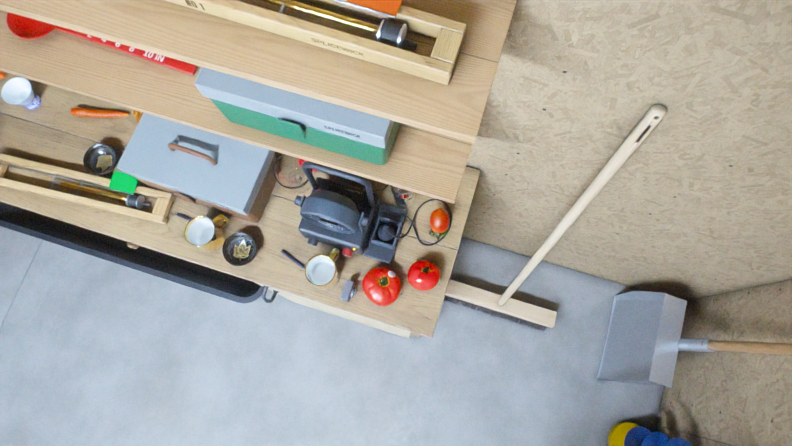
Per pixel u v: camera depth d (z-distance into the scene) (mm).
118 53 1176
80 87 1158
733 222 1385
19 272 2386
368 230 1444
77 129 1613
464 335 2287
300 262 1503
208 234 1520
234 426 2213
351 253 1459
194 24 825
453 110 782
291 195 1551
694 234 1541
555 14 853
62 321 2330
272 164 1470
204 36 819
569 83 1021
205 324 2316
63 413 2237
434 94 789
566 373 2242
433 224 1469
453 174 1095
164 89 1153
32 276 2380
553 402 2215
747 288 1857
